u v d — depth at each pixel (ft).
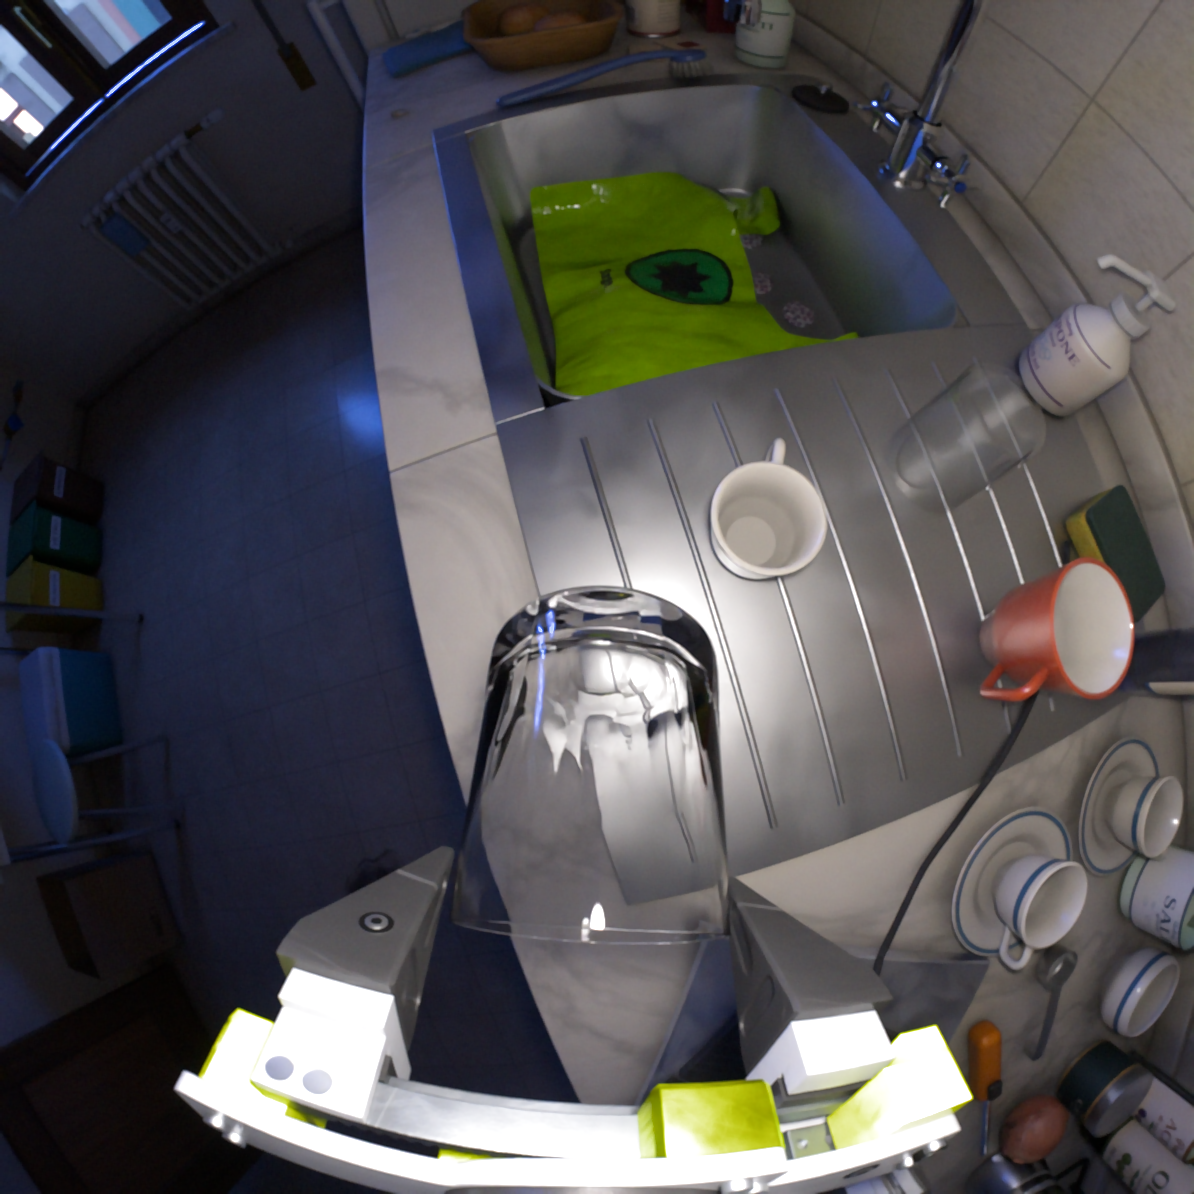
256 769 4.130
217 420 4.547
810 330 1.626
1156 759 0.833
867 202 1.145
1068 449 0.967
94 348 4.084
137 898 3.670
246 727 4.175
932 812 0.936
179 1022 3.625
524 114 1.199
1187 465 0.727
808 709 0.973
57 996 2.390
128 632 4.420
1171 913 0.612
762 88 1.161
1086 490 0.954
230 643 4.266
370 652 4.132
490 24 1.260
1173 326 0.595
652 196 1.623
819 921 0.934
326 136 3.248
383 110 1.287
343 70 1.556
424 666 4.083
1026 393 0.989
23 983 2.035
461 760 1.023
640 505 1.035
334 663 4.151
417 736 4.036
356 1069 0.213
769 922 0.396
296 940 0.269
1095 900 0.857
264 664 4.212
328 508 4.293
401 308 1.142
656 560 1.022
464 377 1.104
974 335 1.013
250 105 2.394
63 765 2.761
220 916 4.034
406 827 3.974
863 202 1.162
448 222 1.165
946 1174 0.775
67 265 2.670
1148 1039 0.730
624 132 1.357
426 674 4.076
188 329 4.797
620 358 1.446
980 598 0.956
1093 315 0.687
